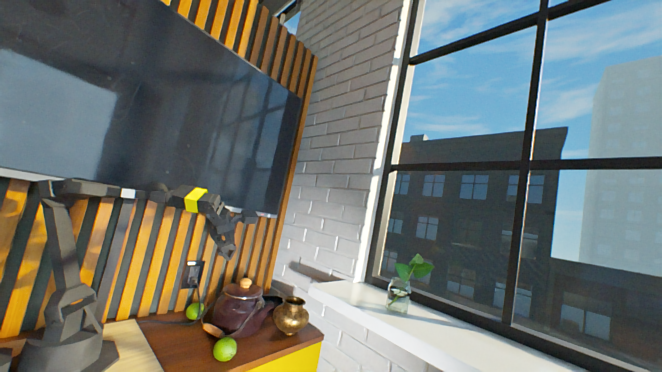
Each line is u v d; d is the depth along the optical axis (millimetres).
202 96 836
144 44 706
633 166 574
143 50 705
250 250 1145
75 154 620
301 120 1281
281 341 835
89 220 722
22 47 544
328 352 954
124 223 751
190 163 826
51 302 502
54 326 498
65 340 510
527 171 704
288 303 886
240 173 967
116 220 768
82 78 618
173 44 760
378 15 1146
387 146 1051
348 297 742
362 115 1097
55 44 580
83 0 608
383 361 796
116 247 742
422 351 526
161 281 877
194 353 685
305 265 1145
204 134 852
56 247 526
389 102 1032
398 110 1048
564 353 578
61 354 493
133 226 802
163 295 862
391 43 1054
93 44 628
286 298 943
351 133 1112
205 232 981
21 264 615
